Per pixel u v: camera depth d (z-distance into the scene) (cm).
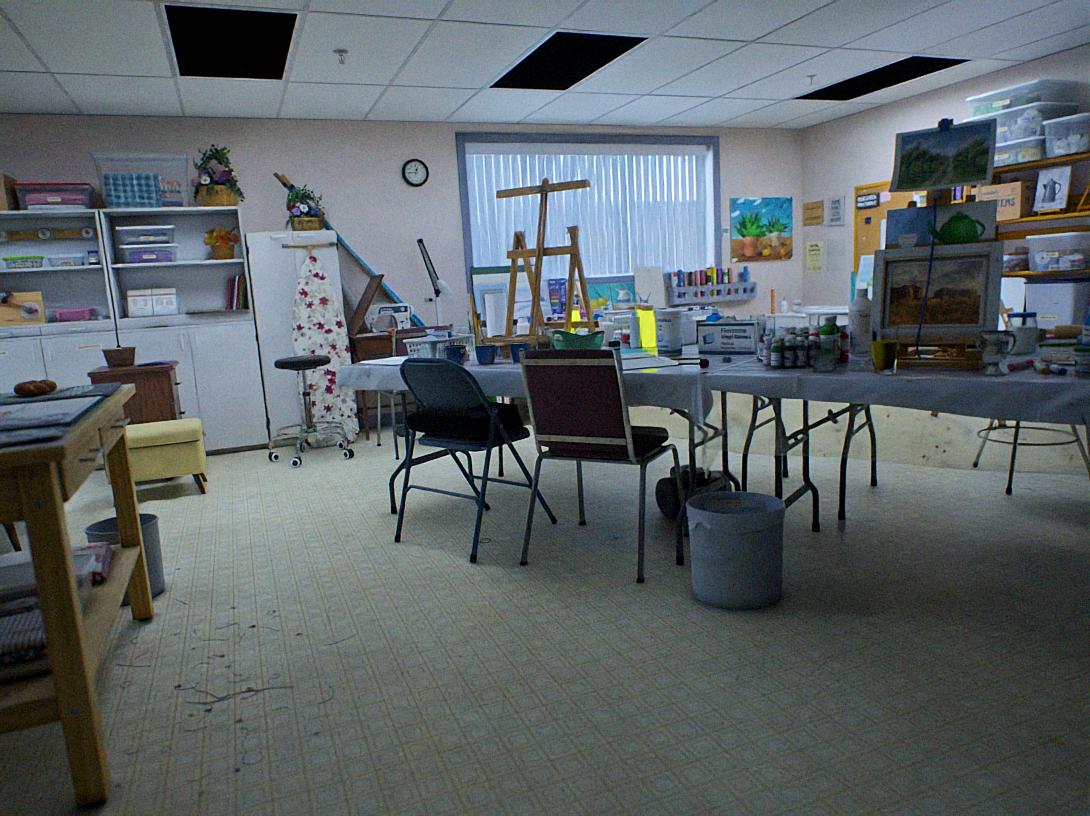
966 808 149.1
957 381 210.2
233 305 535.3
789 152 720.3
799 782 159.5
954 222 231.1
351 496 404.8
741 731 178.4
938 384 212.6
